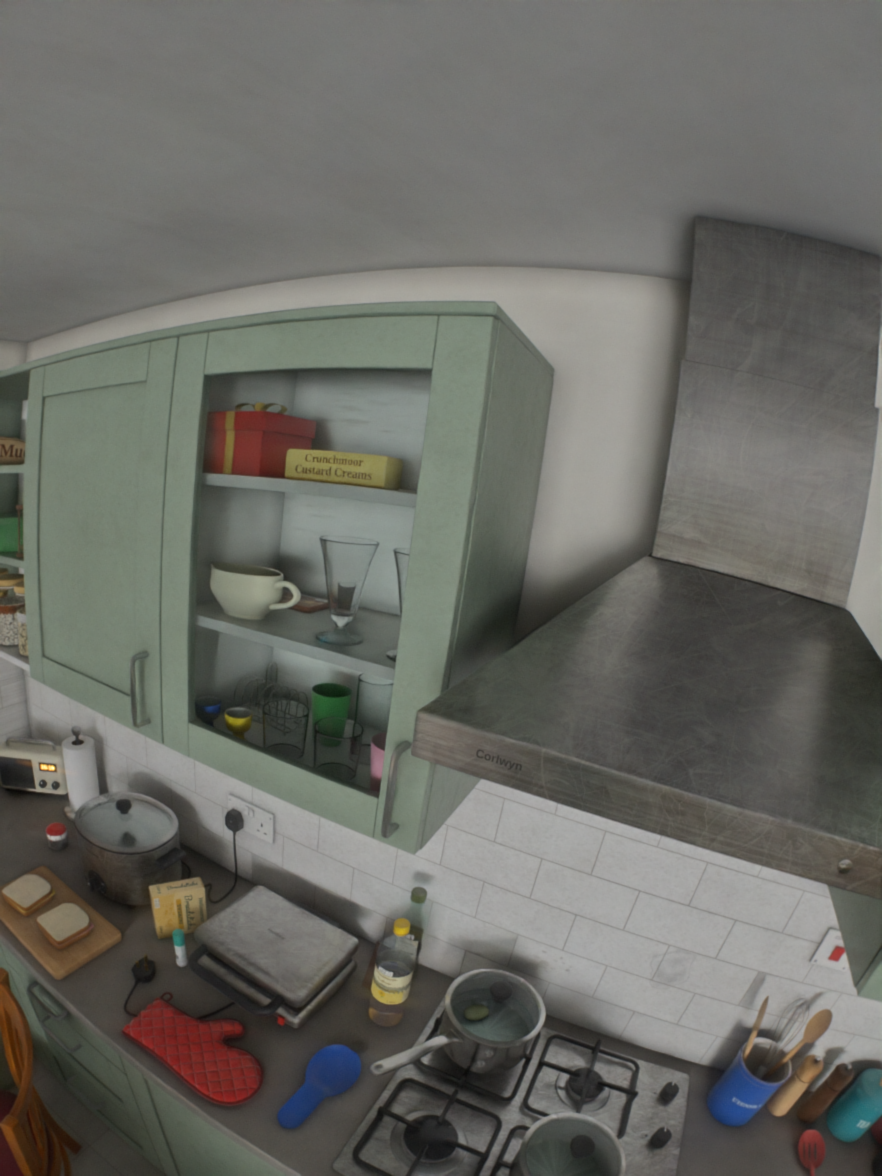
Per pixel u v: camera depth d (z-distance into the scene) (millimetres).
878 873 379
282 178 564
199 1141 972
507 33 261
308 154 501
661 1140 800
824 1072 857
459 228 688
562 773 503
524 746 514
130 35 250
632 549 858
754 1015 918
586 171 464
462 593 694
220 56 303
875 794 406
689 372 555
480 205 603
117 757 1634
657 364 756
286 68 330
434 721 551
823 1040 850
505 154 463
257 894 1271
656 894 969
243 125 431
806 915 834
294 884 1400
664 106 309
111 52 269
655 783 465
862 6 98
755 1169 727
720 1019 956
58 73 279
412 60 315
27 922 1141
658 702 515
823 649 511
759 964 895
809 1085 878
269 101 386
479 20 250
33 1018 1272
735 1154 769
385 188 584
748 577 588
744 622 552
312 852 1339
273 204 644
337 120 425
